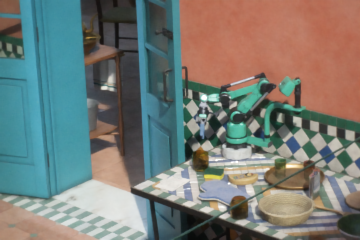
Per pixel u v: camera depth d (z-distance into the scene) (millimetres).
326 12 4704
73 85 6453
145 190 4731
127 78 8699
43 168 6396
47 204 6408
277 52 4961
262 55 5029
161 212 5695
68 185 6603
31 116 6296
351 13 4615
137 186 4774
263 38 4994
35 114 6281
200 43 5282
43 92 6275
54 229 6081
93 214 6256
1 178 6531
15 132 6380
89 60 6648
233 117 4979
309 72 4866
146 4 5379
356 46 4647
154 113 5497
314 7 4741
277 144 5117
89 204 6388
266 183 4760
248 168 4928
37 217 6242
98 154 7145
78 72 6462
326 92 4832
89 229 6065
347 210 4465
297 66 4904
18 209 6354
